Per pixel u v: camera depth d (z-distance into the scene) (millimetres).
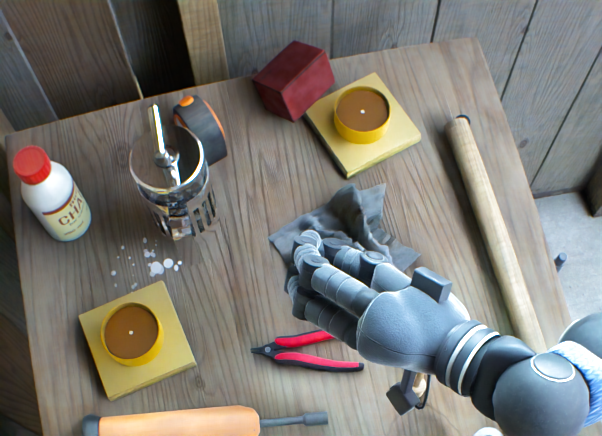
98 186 955
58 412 908
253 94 980
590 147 1667
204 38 956
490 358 665
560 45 1259
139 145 806
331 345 928
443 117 981
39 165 798
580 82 1391
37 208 850
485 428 913
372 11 1085
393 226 954
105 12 953
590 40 1258
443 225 956
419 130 977
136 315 891
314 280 719
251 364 922
